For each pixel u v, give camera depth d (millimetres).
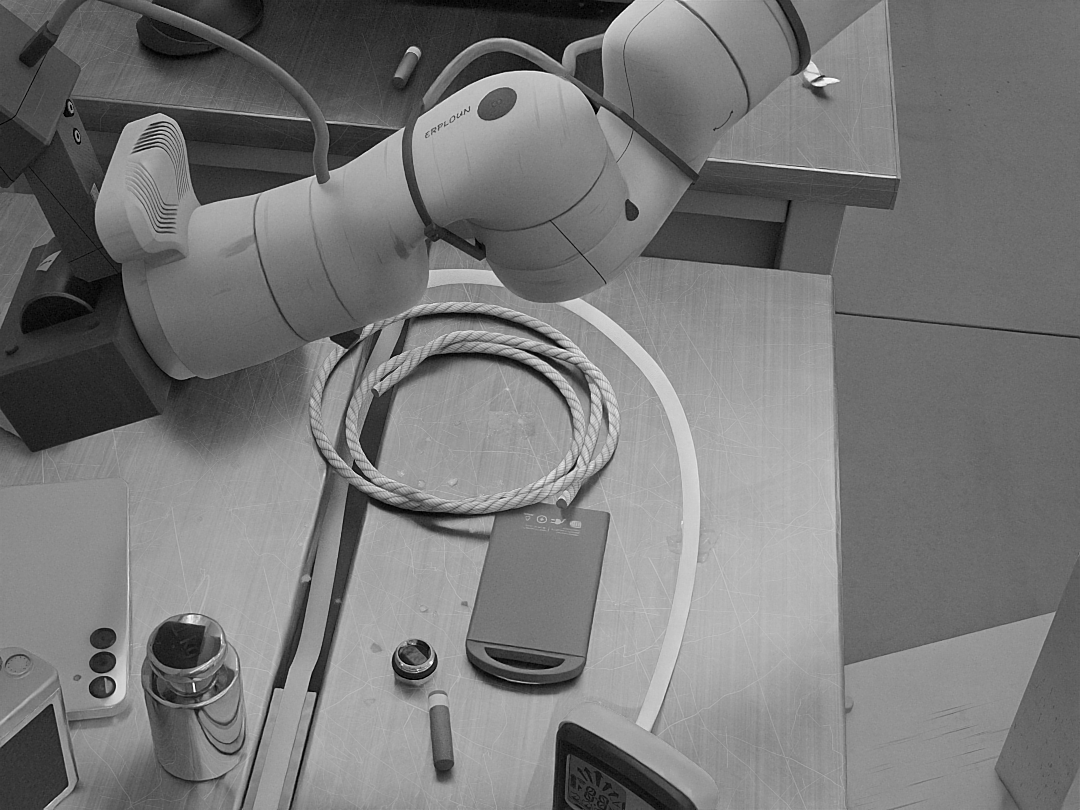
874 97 1260
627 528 1001
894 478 2098
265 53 1267
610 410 1059
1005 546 2027
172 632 829
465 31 1300
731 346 1118
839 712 914
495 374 1090
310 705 904
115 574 949
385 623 943
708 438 1057
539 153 698
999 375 2240
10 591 938
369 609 950
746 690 922
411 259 739
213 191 1341
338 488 1036
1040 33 2844
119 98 1218
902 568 1995
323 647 952
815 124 1232
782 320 1139
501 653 925
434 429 1052
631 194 756
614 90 766
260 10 1293
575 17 1321
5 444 1027
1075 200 2519
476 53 762
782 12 740
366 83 1245
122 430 1040
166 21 706
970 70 2755
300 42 1279
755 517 1012
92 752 876
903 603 1957
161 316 748
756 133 1221
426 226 713
